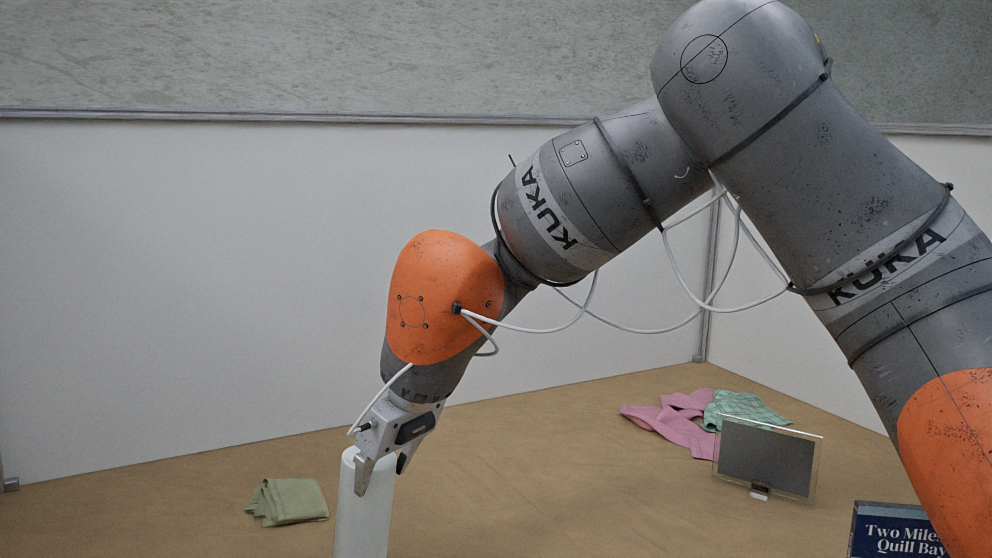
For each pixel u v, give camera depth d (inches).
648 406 64.50
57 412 49.47
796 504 48.93
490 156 60.97
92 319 49.32
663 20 70.06
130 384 51.30
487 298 31.56
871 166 21.40
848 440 58.87
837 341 23.56
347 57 56.44
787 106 21.19
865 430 60.84
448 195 59.88
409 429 34.80
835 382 63.59
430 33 59.23
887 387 21.53
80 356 49.44
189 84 51.55
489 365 65.16
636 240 28.52
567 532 45.09
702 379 71.90
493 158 61.14
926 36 89.44
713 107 21.96
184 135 49.69
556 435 58.68
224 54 52.24
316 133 53.83
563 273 28.79
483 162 60.77
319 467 52.64
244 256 53.19
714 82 21.76
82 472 50.99
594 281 31.21
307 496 47.36
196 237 51.38
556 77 65.68
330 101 56.50
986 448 18.98
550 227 27.44
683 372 73.76
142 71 50.00
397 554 42.50
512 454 55.26
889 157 21.63
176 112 48.62
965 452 19.35
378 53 57.53
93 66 48.57
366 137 55.66
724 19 21.85
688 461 54.72
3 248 46.11
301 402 57.54
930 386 20.36
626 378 71.74
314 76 55.54
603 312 70.08
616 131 27.46
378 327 59.34
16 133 45.20
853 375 61.97
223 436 55.16
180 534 44.04
